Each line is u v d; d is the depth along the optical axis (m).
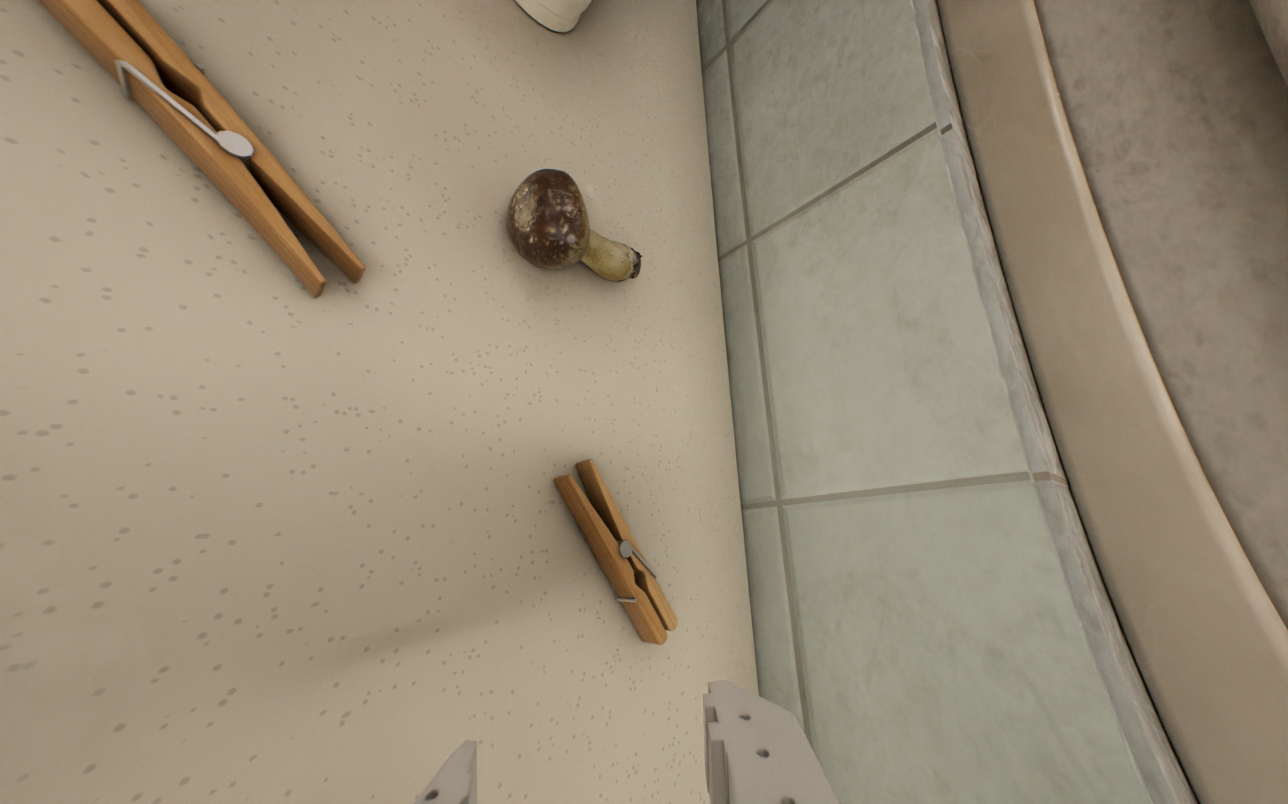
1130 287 0.222
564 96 0.221
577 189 0.166
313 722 0.110
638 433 0.201
